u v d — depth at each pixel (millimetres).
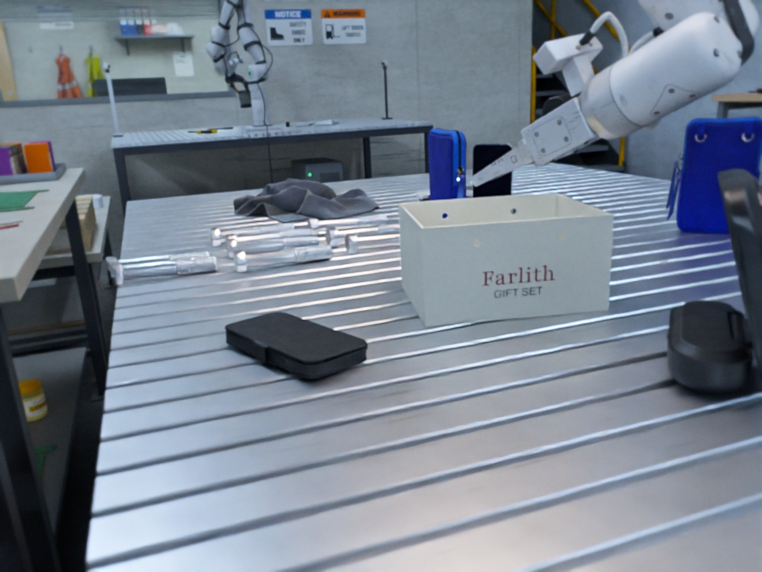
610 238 701
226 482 441
